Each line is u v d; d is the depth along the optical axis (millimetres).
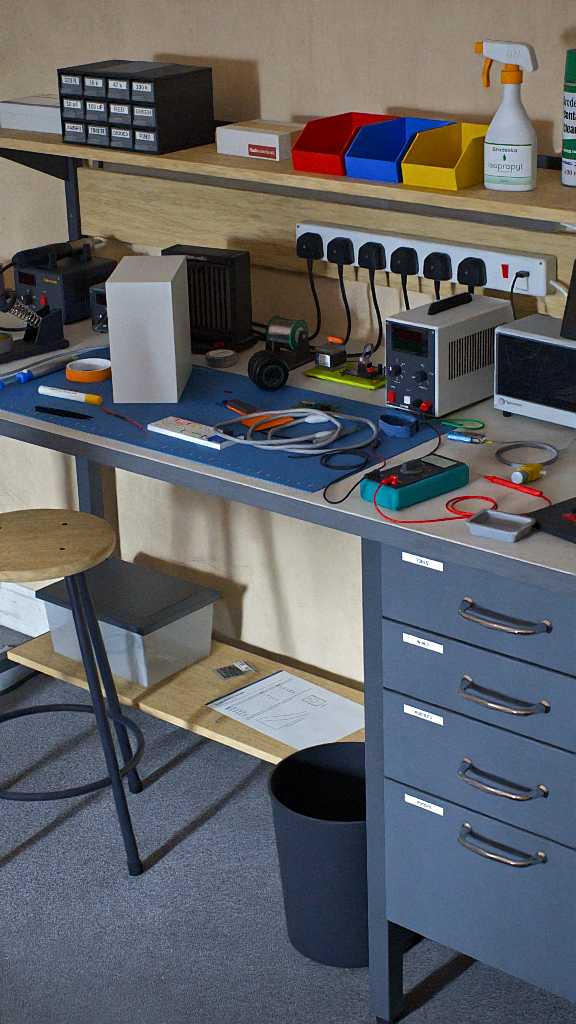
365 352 3184
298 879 3036
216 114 3488
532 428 2896
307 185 2984
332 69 3272
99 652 3474
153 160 3199
